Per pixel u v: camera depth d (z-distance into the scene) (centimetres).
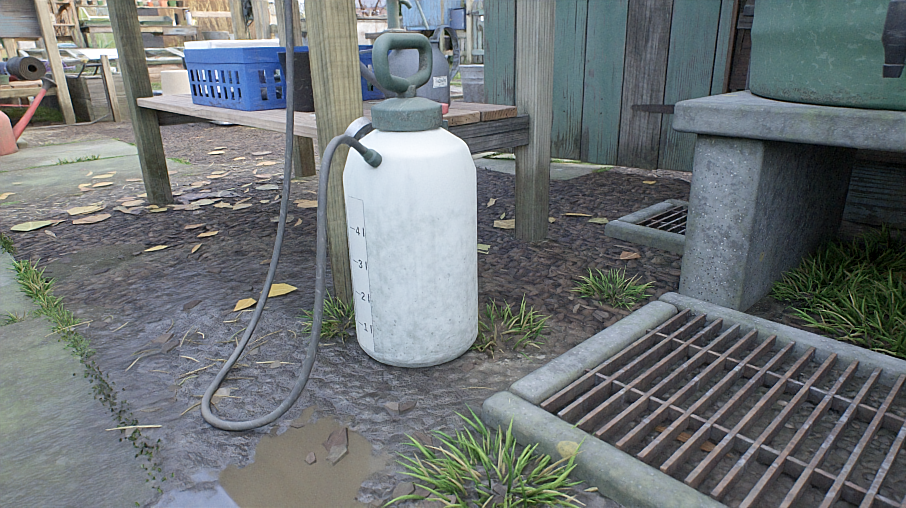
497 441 62.1
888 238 122.9
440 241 72.0
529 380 69.0
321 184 60.7
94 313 96.5
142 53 152.9
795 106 76.7
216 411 69.4
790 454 56.9
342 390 73.1
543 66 114.7
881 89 69.7
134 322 92.9
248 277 110.1
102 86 357.7
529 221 125.0
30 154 249.0
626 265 111.6
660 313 85.4
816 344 75.9
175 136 292.7
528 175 121.9
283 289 103.7
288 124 78.8
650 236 120.9
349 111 86.9
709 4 161.4
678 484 52.3
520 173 123.4
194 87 134.4
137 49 151.9
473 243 77.1
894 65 59.0
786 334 78.5
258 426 64.8
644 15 172.4
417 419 67.1
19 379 76.9
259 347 84.1
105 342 86.7
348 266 93.5
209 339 86.8
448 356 77.9
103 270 114.5
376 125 72.8
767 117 77.8
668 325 82.5
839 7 71.2
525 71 115.8
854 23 70.0
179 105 132.7
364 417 67.7
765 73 85.5
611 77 183.5
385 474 58.6
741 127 80.5
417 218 70.1
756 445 57.4
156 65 849.8
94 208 159.5
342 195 89.5
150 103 146.9
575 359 73.3
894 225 125.3
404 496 54.5
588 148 194.9
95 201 168.6
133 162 225.6
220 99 122.9
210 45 308.0
